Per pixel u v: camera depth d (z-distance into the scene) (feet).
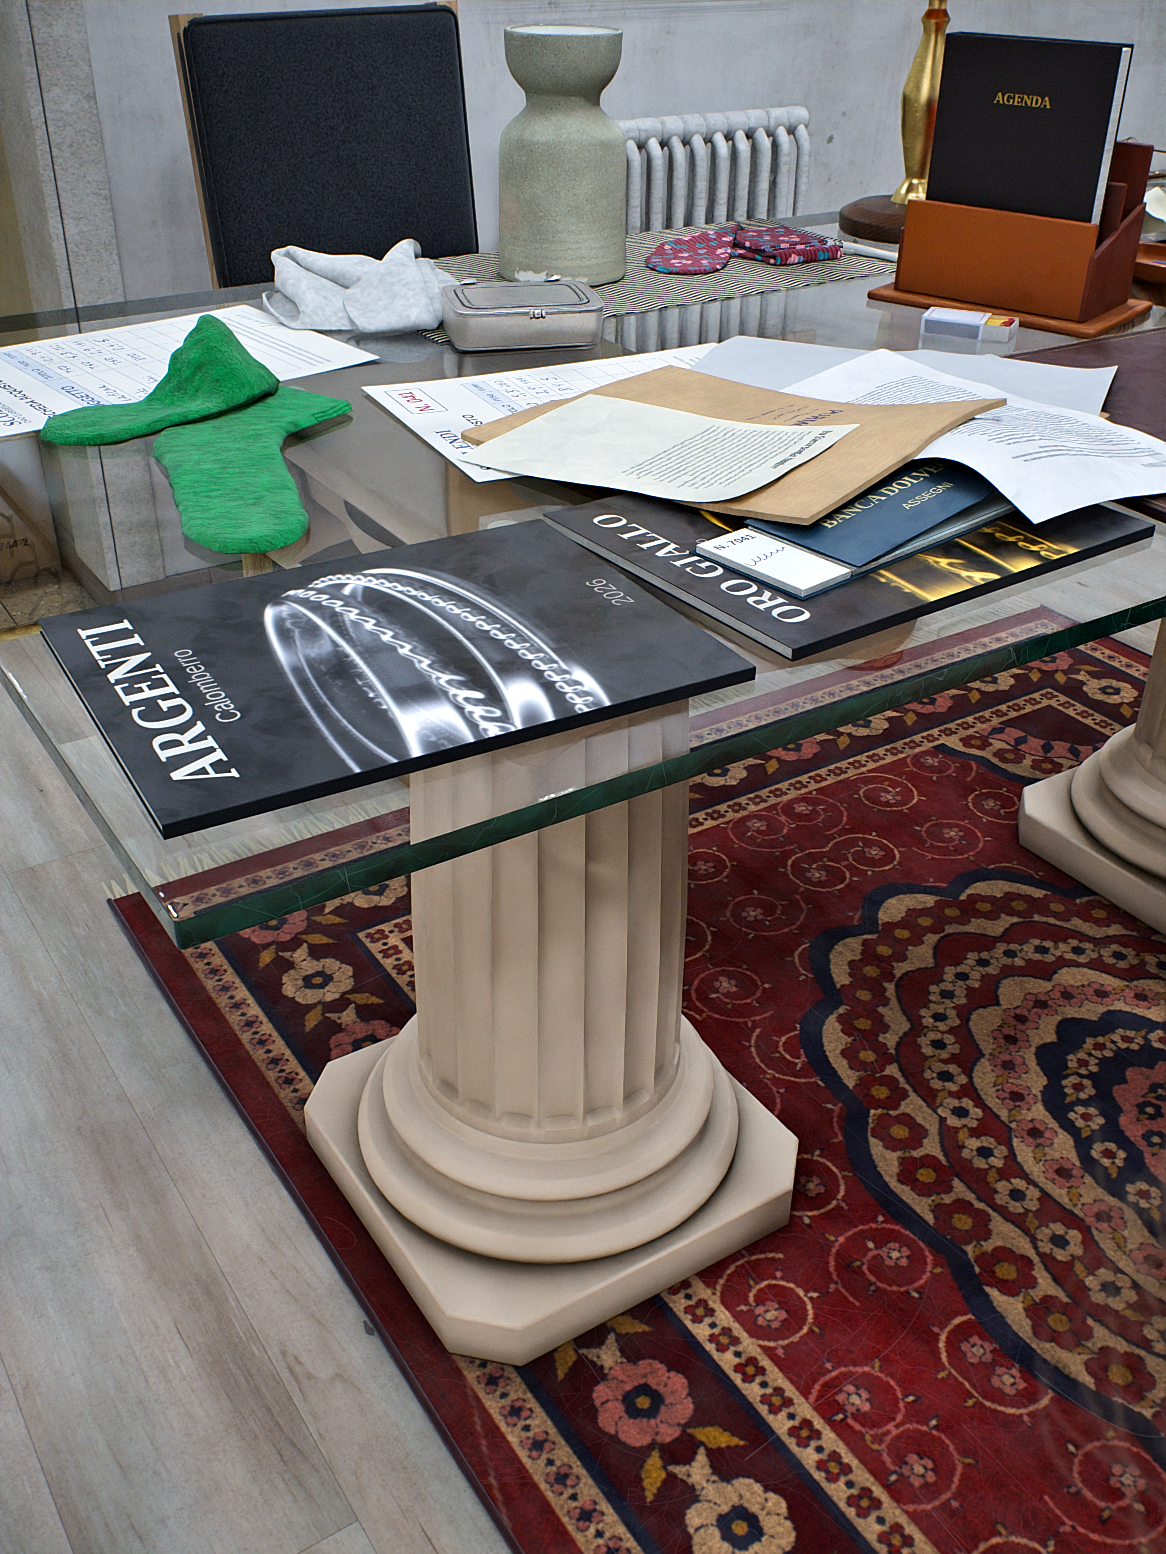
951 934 5.814
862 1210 4.608
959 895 6.037
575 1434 3.937
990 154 4.036
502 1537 3.696
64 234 7.018
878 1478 3.838
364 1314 4.281
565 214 4.268
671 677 2.235
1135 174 4.059
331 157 6.800
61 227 6.991
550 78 4.120
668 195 8.608
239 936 5.755
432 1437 3.947
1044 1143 4.859
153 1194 4.659
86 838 6.359
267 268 6.790
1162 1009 5.441
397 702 2.159
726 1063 5.170
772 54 8.733
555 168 4.205
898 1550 3.674
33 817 6.495
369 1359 4.152
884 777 6.820
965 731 7.194
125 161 7.063
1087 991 5.525
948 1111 4.981
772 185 8.750
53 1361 4.135
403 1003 5.426
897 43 9.183
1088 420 3.220
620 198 4.347
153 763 2.005
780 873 6.156
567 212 4.265
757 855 6.267
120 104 6.940
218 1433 3.951
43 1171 4.736
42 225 7.050
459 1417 3.977
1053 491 2.740
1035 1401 4.037
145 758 2.016
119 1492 3.804
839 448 2.956
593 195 4.263
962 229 4.124
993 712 7.361
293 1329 4.234
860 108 9.250
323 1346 4.186
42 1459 3.881
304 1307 4.299
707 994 5.487
